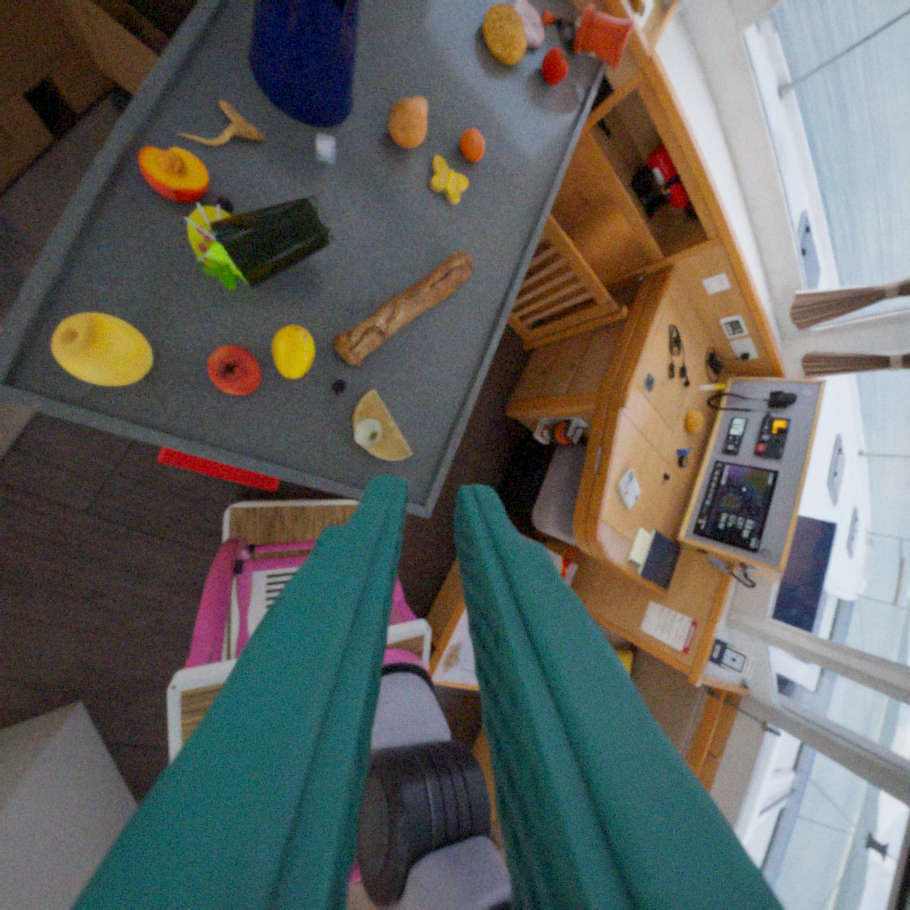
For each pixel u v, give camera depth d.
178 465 0.464
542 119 0.699
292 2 0.325
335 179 0.492
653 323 1.193
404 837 0.277
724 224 1.033
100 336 0.313
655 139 1.130
